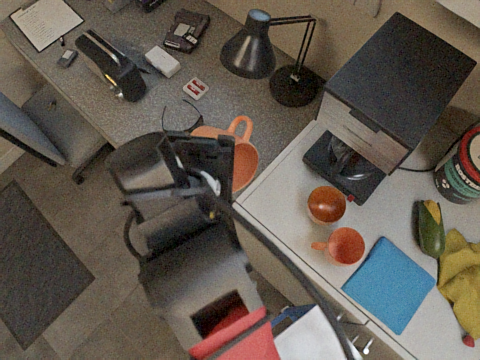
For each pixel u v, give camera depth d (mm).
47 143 1288
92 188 1849
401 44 631
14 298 1632
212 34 1269
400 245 819
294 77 1127
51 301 1628
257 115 1139
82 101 1173
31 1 1353
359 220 843
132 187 257
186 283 241
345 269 802
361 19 885
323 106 650
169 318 238
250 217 853
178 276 243
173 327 239
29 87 1701
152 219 272
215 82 1189
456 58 618
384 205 856
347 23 930
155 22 1299
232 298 252
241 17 1261
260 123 1128
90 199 1826
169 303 238
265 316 253
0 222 1777
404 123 569
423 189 869
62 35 1275
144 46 1256
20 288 1650
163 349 1555
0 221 1779
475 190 753
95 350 1553
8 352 1544
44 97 1515
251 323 251
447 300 768
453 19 700
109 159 288
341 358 711
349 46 990
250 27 720
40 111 1490
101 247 1731
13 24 1326
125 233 362
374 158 655
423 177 881
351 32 944
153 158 259
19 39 1293
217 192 377
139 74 1080
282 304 1622
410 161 898
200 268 244
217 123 1130
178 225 282
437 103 582
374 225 838
